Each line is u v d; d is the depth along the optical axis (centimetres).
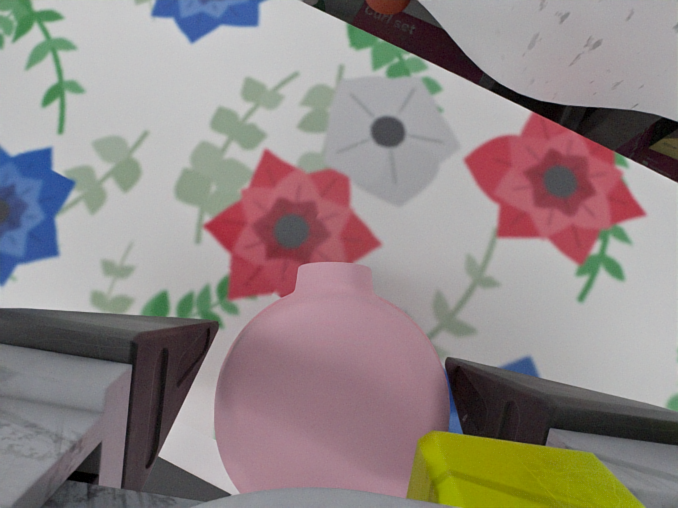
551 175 16.2
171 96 16.9
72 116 16.8
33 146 16.5
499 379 9.3
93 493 5.3
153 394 8.4
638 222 15.9
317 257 15.7
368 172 16.3
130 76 17.1
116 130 16.7
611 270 15.5
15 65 17.2
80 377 6.3
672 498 5.8
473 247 15.7
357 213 16.0
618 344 15.0
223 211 16.0
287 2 17.7
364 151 16.4
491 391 9.5
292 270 15.6
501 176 16.2
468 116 16.7
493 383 9.5
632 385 14.8
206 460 14.4
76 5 17.7
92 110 16.8
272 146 16.5
